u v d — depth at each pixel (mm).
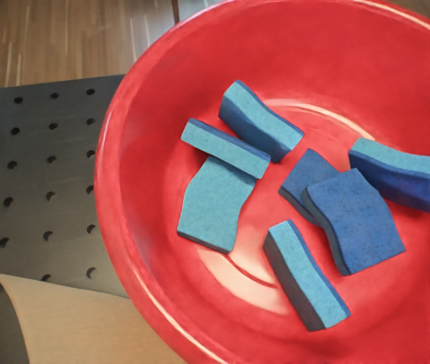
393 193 347
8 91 441
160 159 354
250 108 344
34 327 223
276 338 305
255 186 388
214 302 327
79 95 440
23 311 233
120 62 1421
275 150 364
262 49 370
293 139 339
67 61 1419
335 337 311
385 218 319
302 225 370
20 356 319
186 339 200
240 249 358
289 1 325
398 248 307
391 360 236
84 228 369
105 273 350
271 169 397
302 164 370
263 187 387
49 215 374
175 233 360
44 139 413
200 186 351
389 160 323
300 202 353
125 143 269
